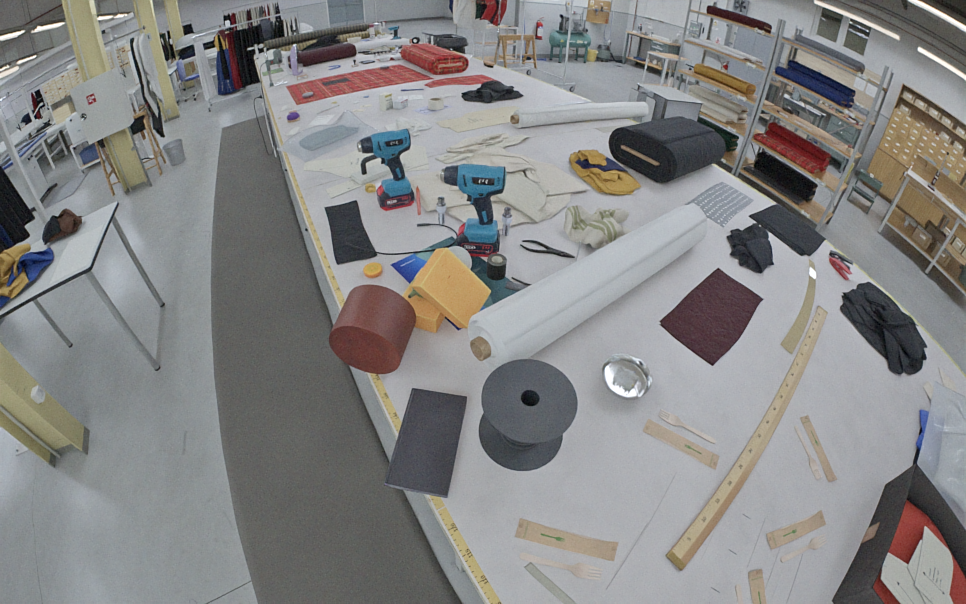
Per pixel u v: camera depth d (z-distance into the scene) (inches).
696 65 145.54
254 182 130.62
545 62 286.74
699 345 33.44
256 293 88.75
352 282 39.15
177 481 55.14
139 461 56.47
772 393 29.50
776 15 184.77
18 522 40.13
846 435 25.46
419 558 50.45
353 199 50.80
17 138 168.91
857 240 118.57
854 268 44.13
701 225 41.09
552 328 30.38
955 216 83.96
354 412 67.61
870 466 22.79
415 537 52.70
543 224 46.83
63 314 82.46
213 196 125.46
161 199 127.55
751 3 196.76
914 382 28.51
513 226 46.36
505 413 23.89
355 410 67.91
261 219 112.12
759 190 138.80
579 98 88.75
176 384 69.51
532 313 29.56
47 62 293.08
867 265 105.86
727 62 238.46
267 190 125.48
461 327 34.56
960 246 118.76
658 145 52.96
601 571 20.72
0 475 45.37
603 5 285.55
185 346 76.75
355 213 47.78
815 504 21.65
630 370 31.32
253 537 50.33
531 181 50.46
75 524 44.56
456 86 92.51
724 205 53.24
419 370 31.81
